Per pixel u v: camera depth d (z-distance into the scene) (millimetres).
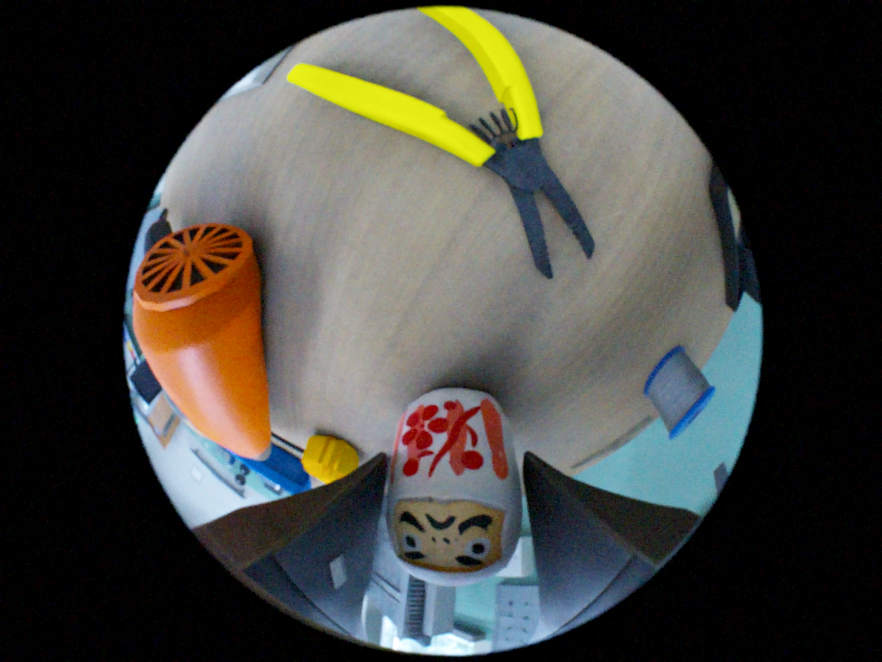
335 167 52
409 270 76
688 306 66
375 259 73
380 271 76
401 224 66
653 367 97
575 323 83
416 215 64
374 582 228
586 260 67
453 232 67
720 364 71
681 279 59
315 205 60
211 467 1252
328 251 72
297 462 247
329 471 135
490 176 55
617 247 61
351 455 163
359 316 88
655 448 138
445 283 78
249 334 60
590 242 56
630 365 96
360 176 55
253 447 93
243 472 1633
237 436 66
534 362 97
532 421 127
